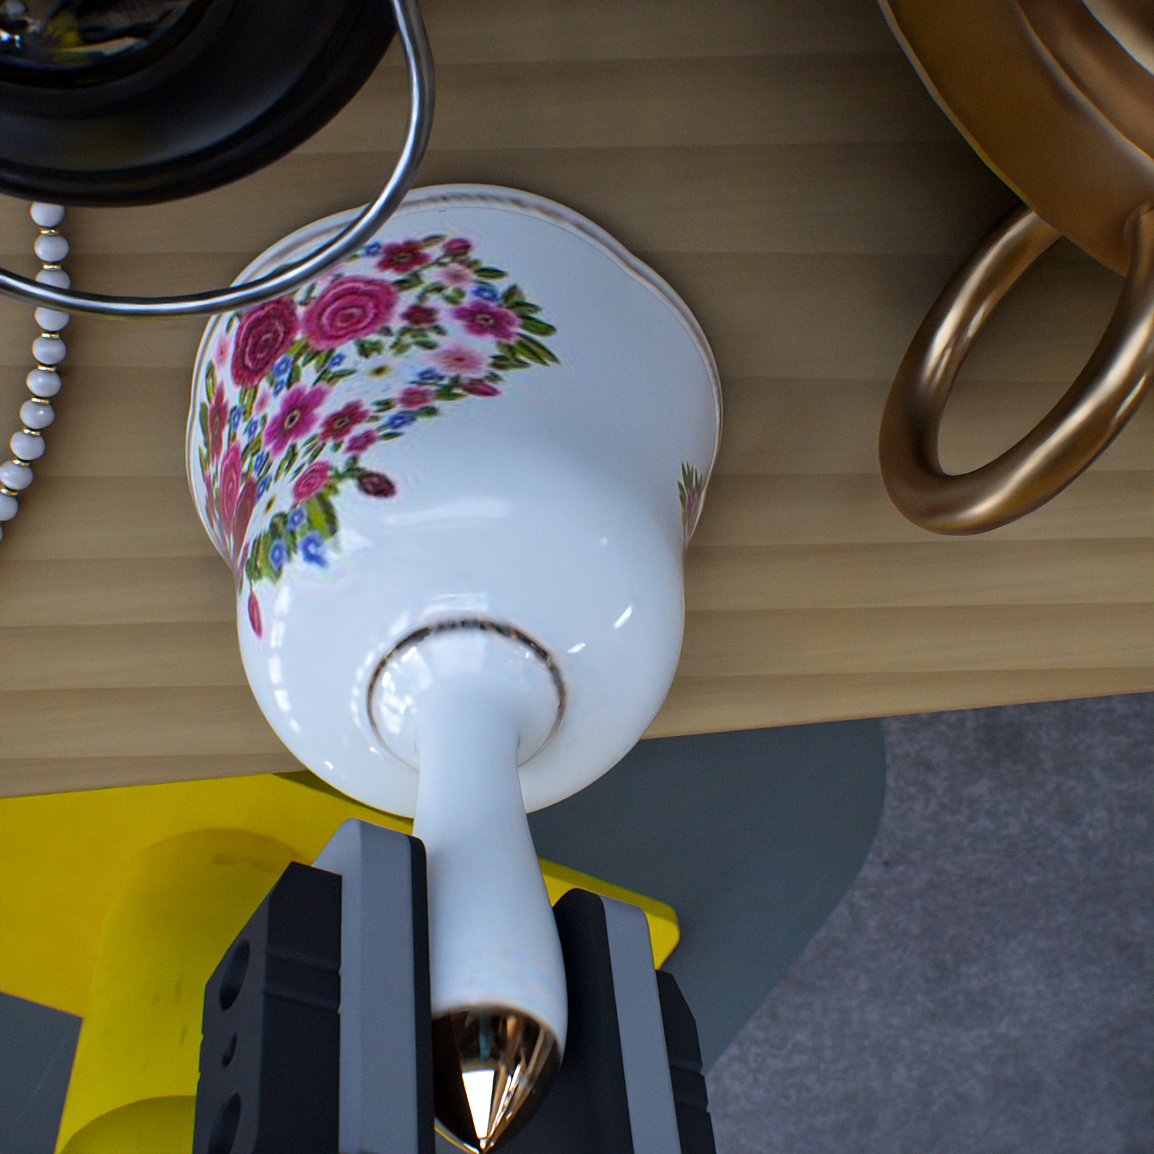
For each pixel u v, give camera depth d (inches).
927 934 48.18
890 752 45.10
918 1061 50.49
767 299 10.64
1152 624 11.98
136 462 10.88
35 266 10.24
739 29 9.85
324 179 10.10
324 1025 6.35
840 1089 50.82
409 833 29.92
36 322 10.40
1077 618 11.91
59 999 31.17
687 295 10.60
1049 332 10.88
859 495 11.34
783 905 31.77
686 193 10.29
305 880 6.77
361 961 6.42
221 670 11.65
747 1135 51.48
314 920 6.66
